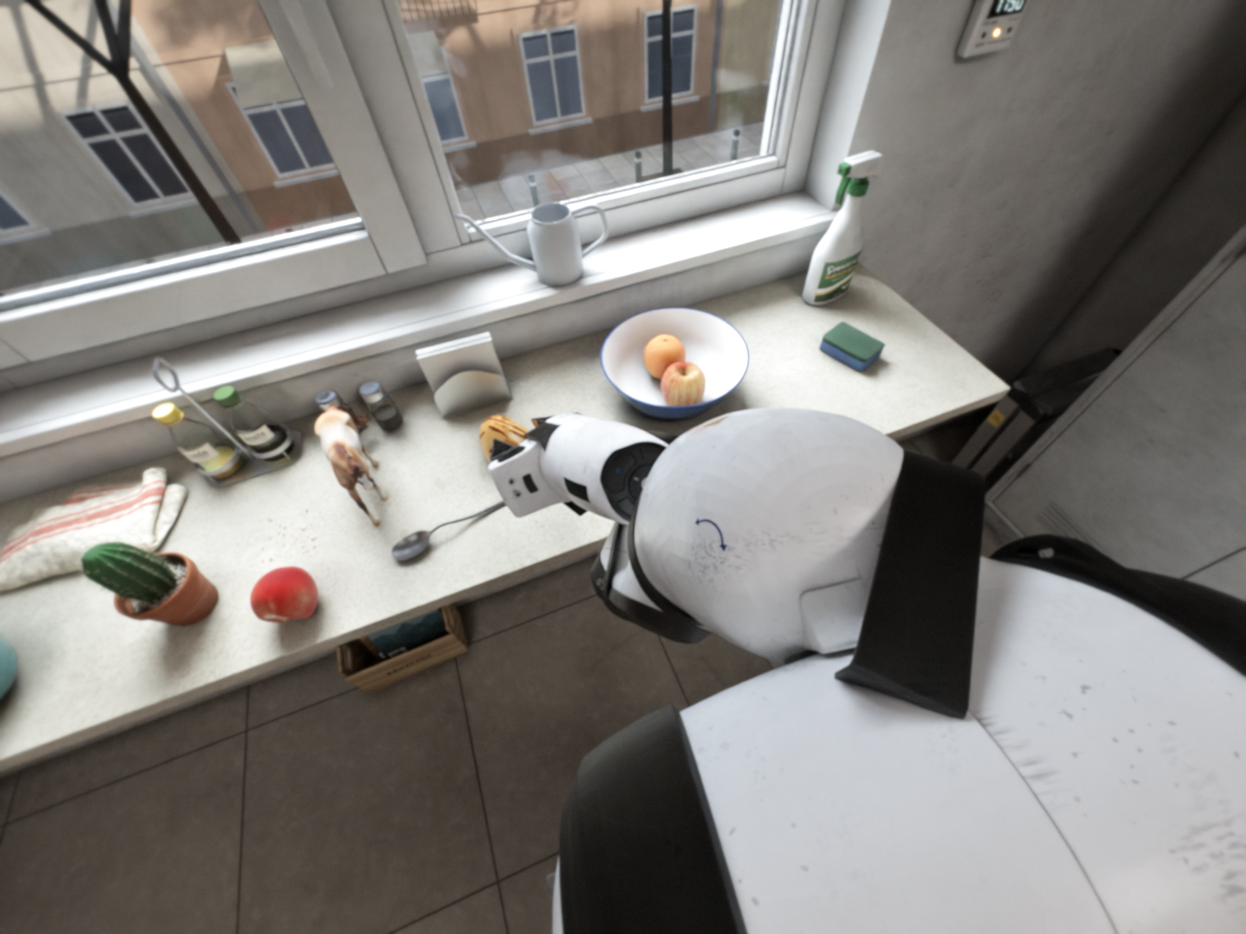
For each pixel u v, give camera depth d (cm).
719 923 9.7
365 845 128.7
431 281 92.6
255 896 123.7
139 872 127.4
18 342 74.7
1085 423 132.0
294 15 56.8
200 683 65.2
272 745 143.1
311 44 59.2
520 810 131.6
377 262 84.8
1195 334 106.0
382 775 137.6
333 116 68.6
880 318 101.2
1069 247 142.2
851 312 102.7
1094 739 10.8
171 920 121.7
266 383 82.5
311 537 77.2
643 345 94.7
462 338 92.5
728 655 152.1
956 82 90.5
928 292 133.7
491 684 150.2
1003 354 176.1
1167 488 119.6
